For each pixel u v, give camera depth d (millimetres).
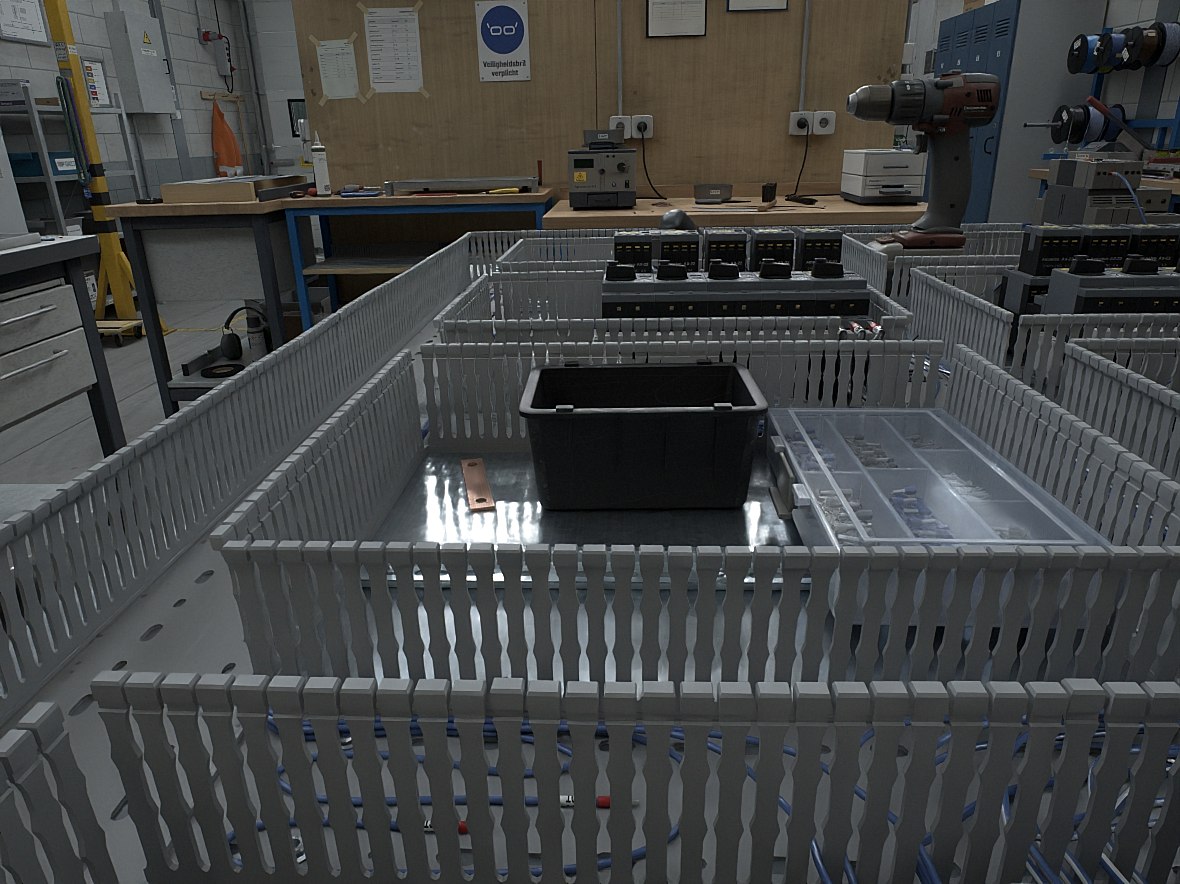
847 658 288
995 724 201
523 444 567
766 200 2642
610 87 3028
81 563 350
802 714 202
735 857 220
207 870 233
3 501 2004
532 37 2977
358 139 3144
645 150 3105
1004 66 4513
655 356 540
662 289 670
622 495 471
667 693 202
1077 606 275
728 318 603
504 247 1206
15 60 4890
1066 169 948
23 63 4956
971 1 5216
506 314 843
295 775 217
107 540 368
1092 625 277
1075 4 4341
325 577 287
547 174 3157
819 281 661
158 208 2810
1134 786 205
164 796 223
